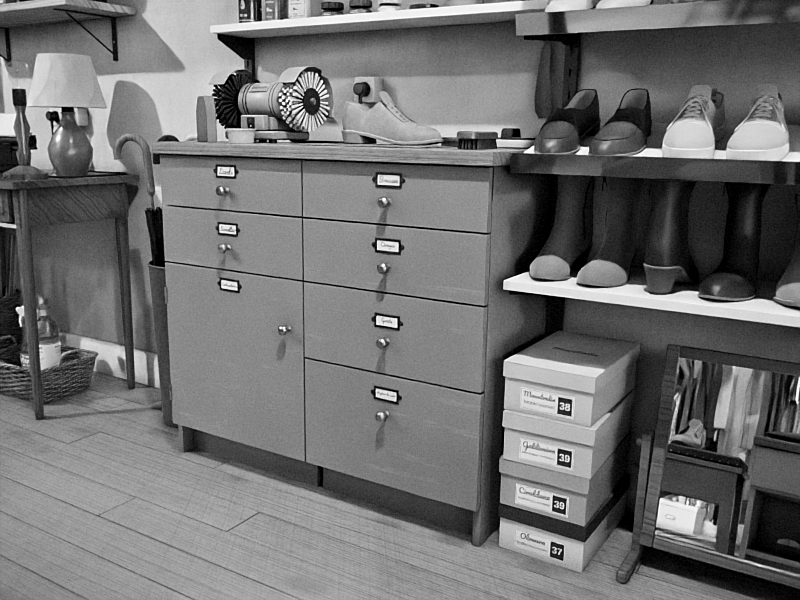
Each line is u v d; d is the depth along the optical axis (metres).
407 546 1.714
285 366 1.900
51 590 1.530
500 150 1.559
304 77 1.946
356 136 1.856
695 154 1.372
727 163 1.330
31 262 2.318
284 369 1.903
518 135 1.800
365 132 1.848
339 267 1.760
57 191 2.366
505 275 1.652
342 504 1.902
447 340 1.643
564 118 1.569
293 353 1.879
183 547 1.695
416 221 1.633
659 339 1.785
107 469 2.075
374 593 1.537
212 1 2.317
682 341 1.758
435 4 1.847
